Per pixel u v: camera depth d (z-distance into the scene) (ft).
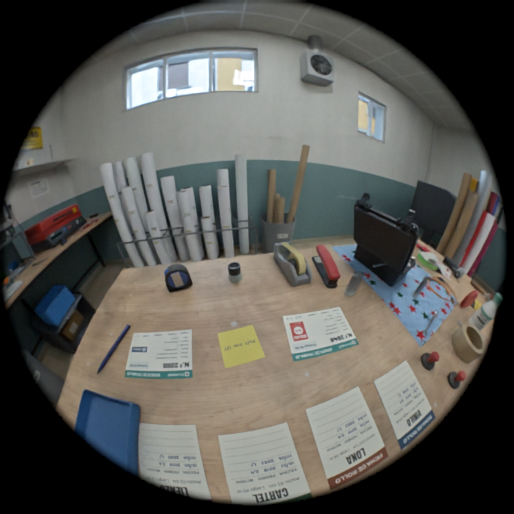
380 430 0.286
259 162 5.309
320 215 7.036
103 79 1.866
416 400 0.324
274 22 1.619
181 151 4.538
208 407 0.520
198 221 6.148
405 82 2.492
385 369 0.576
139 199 4.502
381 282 1.230
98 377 0.486
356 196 6.767
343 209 7.069
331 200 6.684
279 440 0.375
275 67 3.200
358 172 6.045
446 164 4.828
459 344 0.397
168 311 1.049
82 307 3.122
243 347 0.840
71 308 2.333
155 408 0.458
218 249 6.419
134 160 3.805
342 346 0.784
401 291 1.091
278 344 0.853
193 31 1.766
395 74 2.376
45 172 2.089
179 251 5.956
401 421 0.271
